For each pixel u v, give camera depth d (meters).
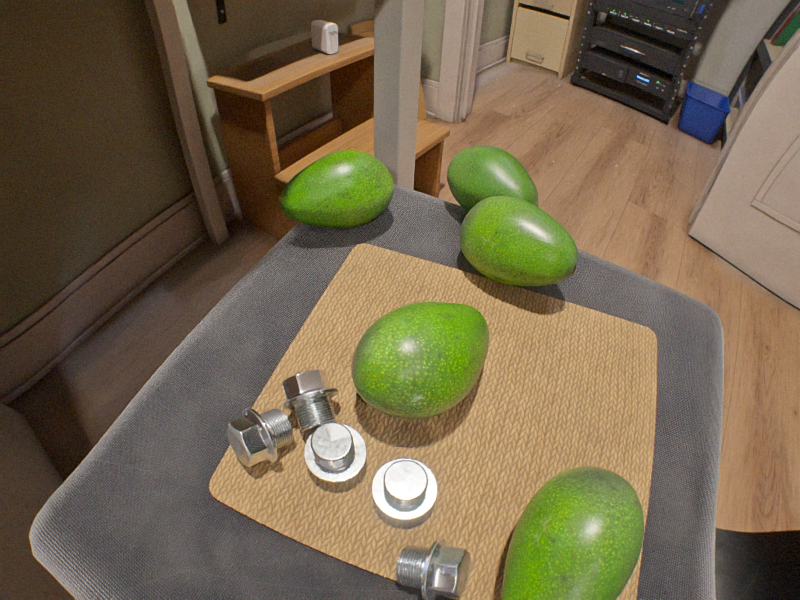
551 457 0.257
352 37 0.999
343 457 0.222
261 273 0.357
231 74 0.828
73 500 0.216
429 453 0.258
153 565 0.198
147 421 0.260
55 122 0.606
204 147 0.955
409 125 0.505
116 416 0.733
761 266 1.033
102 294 0.857
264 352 0.305
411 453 0.258
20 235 0.637
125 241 0.866
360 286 0.346
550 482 0.201
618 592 0.156
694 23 1.399
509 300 0.343
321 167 0.346
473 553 0.217
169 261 0.999
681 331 0.332
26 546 0.416
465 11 1.219
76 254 0.764
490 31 1.861
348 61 0.892
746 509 0.644
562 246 0.300
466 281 0.354
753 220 0.989
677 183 1.400
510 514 0.233
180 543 0.209
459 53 1.329
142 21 0.645
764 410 0.787
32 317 0.712
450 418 0.275
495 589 0.202
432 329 0.235
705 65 1.911
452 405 0.243
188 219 1.004
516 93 1.792
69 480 0.227
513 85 1.859
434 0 1.247
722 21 1.739
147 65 0.705
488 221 0.320
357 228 0.397
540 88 1.867
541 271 0.306
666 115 1.737
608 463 0.253
